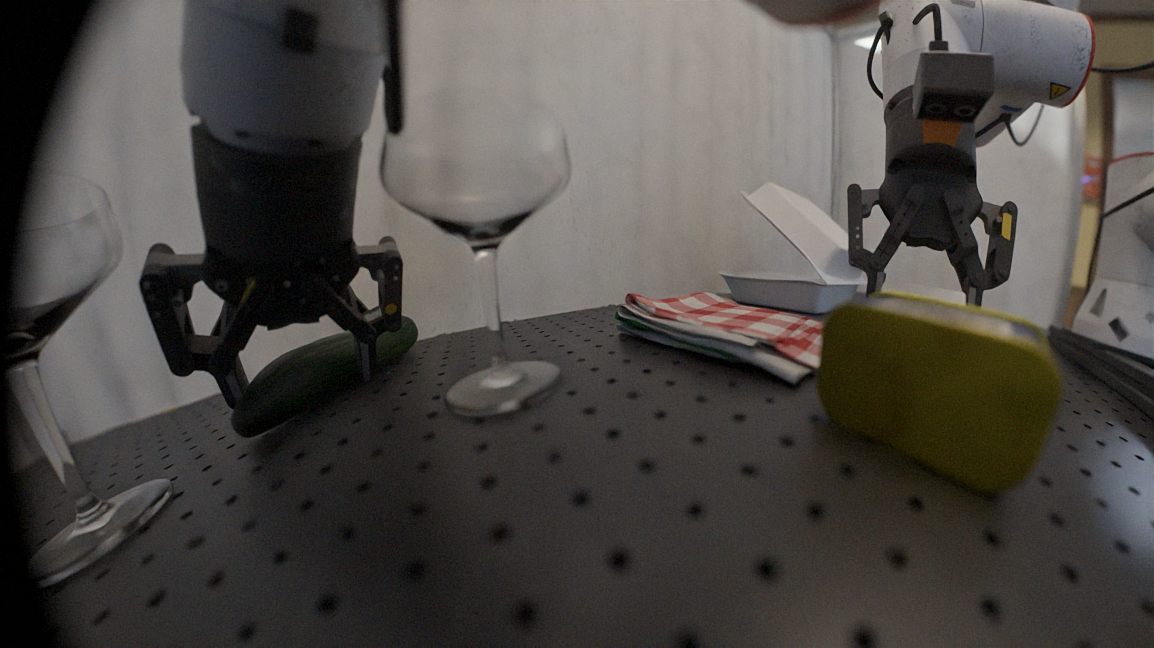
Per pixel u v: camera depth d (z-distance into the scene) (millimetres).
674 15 378
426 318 287
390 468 81
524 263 367
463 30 208
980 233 612
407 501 69
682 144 482
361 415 114
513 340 262
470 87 242
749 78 534
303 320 93
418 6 160
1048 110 366
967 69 87
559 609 50
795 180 750
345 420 107
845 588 54
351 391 142
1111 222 154
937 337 80
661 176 467
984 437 71
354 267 107
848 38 693
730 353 190
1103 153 646
